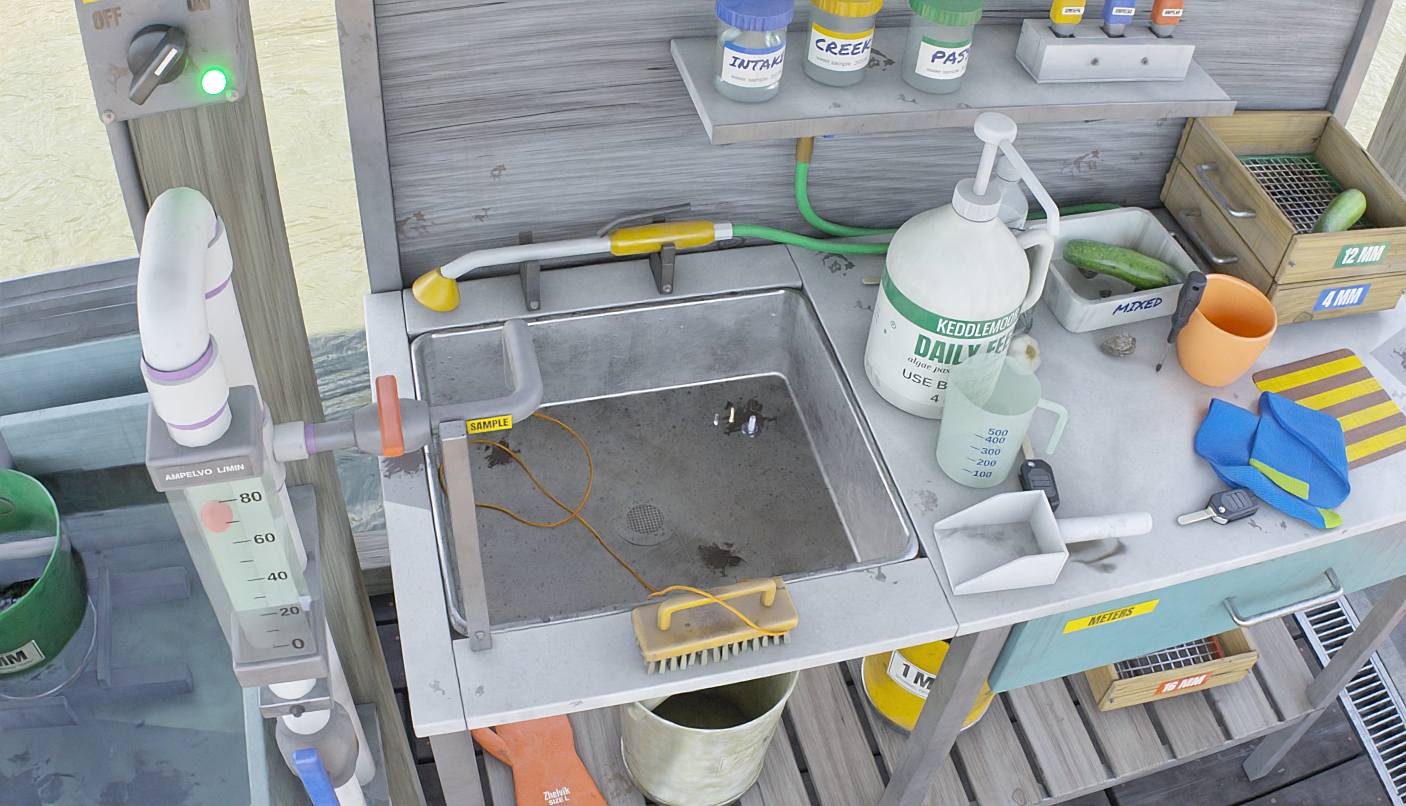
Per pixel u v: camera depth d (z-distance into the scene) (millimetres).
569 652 1137
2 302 1420
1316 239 1415
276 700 919
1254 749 2115
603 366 1516
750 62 1202
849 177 1540
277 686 908
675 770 1581
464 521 983
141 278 651
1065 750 1801
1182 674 1805
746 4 1175
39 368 1488
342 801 1068
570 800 1671
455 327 1420
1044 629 1272
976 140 1547
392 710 1420
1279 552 1296
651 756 1582
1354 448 1403
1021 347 1417
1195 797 2043
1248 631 1868
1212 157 1551
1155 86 1357
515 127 1354
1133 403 1423
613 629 1159
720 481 1481
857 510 1406
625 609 1177
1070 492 1320
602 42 1302
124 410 1425
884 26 1380
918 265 1258
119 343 1503
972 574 1230
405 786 1535
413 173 1360
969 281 1241
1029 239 1298
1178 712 1857
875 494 1341
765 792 1725
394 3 1196
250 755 1131
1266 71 1577
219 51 686
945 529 1267
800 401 1559
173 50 641
